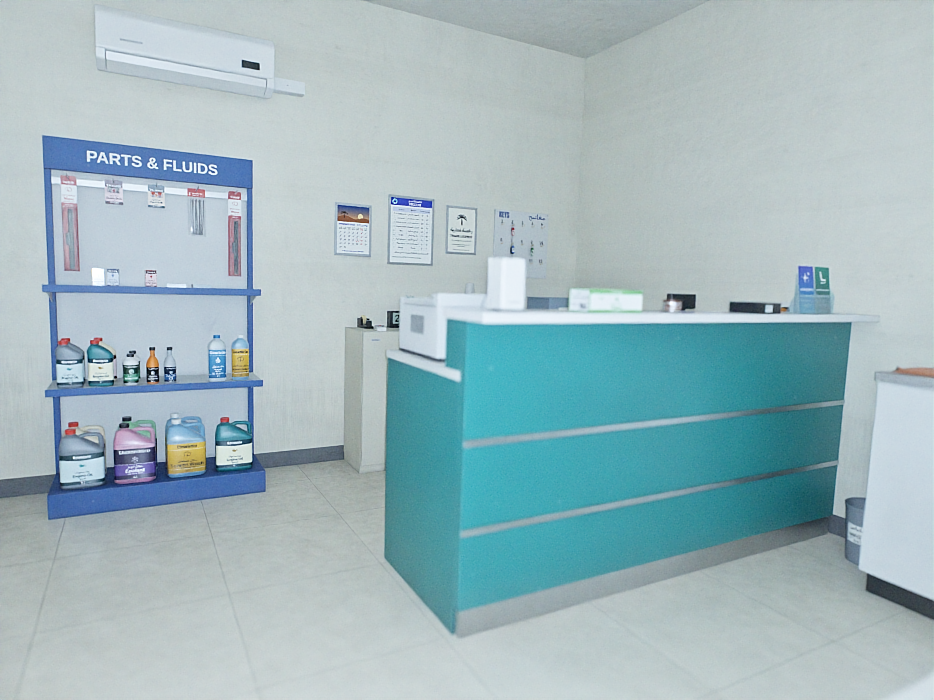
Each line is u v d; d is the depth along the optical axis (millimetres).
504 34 4213
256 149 3572
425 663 1909
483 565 2050
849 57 2929
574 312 2046
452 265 4266
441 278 4236
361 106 3840
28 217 3091
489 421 1999
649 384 2328
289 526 2924
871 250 2862
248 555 2607
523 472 2088
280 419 3809
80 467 2988
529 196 4508
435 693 1771
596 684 1834
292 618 2136
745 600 2363
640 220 4156
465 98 4175
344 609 2205
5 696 1700
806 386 2809
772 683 1866
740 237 3476
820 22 3048
